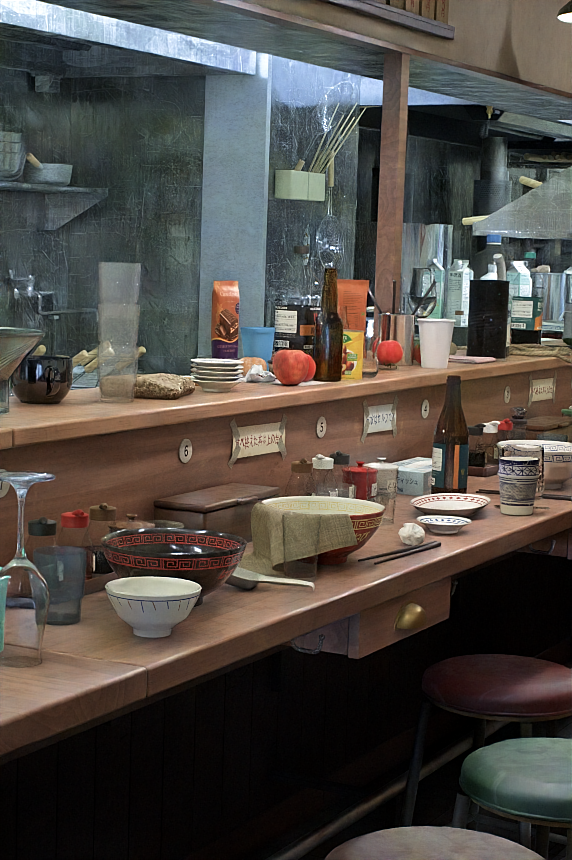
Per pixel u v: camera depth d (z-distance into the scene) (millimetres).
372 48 4069
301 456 3351
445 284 8453
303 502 2892
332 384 3461
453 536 3085
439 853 2252
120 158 6638
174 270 6568
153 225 6595
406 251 8344
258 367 3439
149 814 3397
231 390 3246
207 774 3590
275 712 3841
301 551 2680
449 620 4717
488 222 5701
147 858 3404
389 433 3709
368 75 4885
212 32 3989
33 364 2832
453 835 2326
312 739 4020
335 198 7336
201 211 6491
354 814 3494
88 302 6763
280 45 4207
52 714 1906
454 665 3269
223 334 3468
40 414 2703
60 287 6762
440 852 2256
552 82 5082
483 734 3425
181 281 6558
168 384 3025
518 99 5505
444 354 4007
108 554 2393
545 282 8750
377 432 3654
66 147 6719
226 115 6350
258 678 3756
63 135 6695
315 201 7175
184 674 2155
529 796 2557
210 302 6449
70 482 2665
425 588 2849
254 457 3183
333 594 2542
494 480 3845
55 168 6322
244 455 3142
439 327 3987
